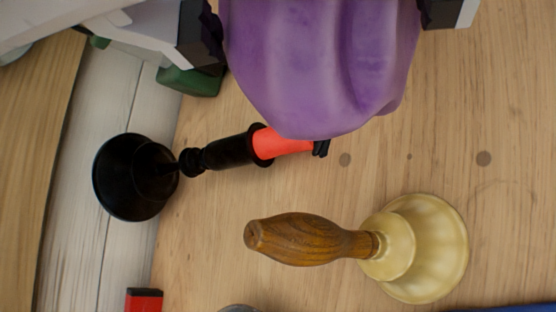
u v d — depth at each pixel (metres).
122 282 0.509
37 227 0.409
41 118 0.416
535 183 0.200
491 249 0.212
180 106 0.589
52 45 0.423
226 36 0.121
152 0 0.100
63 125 0.455
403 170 0.274
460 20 0.094
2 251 0.375
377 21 0.096
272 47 0.097
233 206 0.419
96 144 0.489
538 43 0.212
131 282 0.519
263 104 0.108
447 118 0.255
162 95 0.566
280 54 0.097
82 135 0.475
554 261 0.182
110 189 0.444
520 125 0.214
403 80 0.115
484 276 0.211
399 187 0.273
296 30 0.094
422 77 0.278
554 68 0.202
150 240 0.545
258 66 0.104
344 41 0.098
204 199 0.468
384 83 0.103
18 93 0.394
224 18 0.122
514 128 0.217
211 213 0.449
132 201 0.462
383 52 0.098
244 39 0.106
